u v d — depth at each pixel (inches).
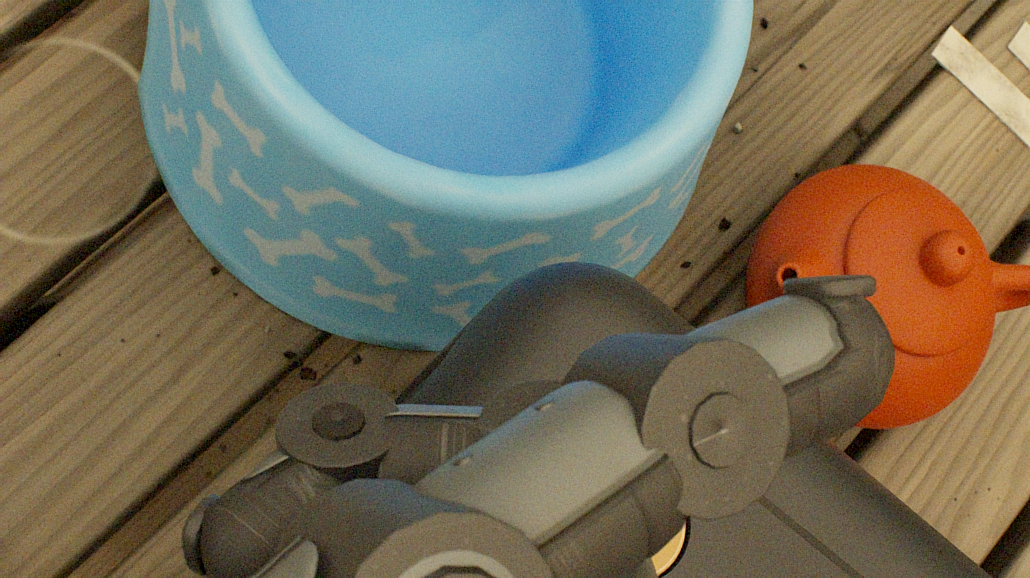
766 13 18.38
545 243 13.87
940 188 18.42
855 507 10.34
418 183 12.93
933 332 15.10
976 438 17.57
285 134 12.90
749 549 10.03
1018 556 17.33
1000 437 17.67
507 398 6.50
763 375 5.35
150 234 15.38
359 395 6.55
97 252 36.34
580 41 17.20
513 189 13.17
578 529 4.95
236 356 15.29
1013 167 18.87
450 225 13.26
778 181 17.73
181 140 14.67
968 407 17.65
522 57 16.94
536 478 4.98
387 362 15.74
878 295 15.04
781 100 18.07
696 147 14.08
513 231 13.45
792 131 17.99
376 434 6.33
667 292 16.90
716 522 10.01
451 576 4.62
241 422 36.22
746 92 17.96
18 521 14.17
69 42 15.69
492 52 16.84
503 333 10.24
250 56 12.81
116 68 15.77
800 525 10.12
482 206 13.08
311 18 16.35
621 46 16.56
